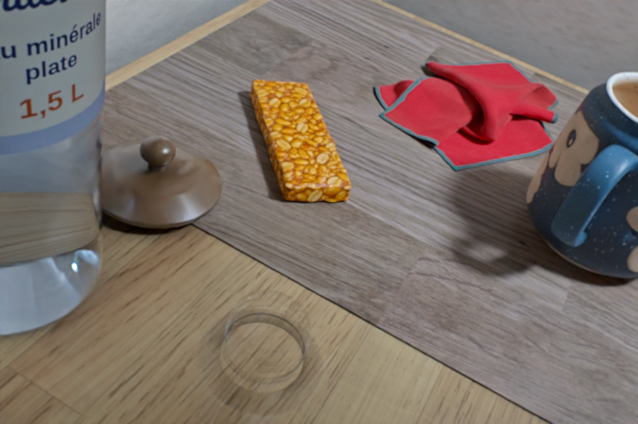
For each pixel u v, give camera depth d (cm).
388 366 34.1
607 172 35.3
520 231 44.6
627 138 36.9
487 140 51.2
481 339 36.7
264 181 42.6
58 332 31.4
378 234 41.2
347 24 61.8
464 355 35.6
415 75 57.4
